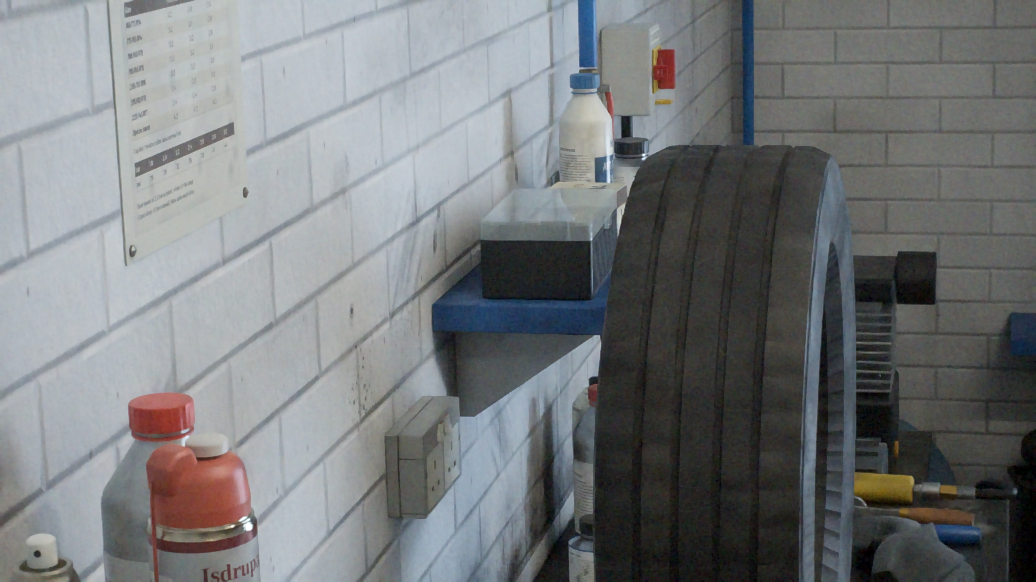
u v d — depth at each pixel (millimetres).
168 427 1335
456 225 2398
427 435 2138
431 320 2301
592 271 2287
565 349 2371
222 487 1229
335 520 1981
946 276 4760
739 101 4776
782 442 1748
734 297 1794
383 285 2119
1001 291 4741
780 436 1747
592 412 2825
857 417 3989
